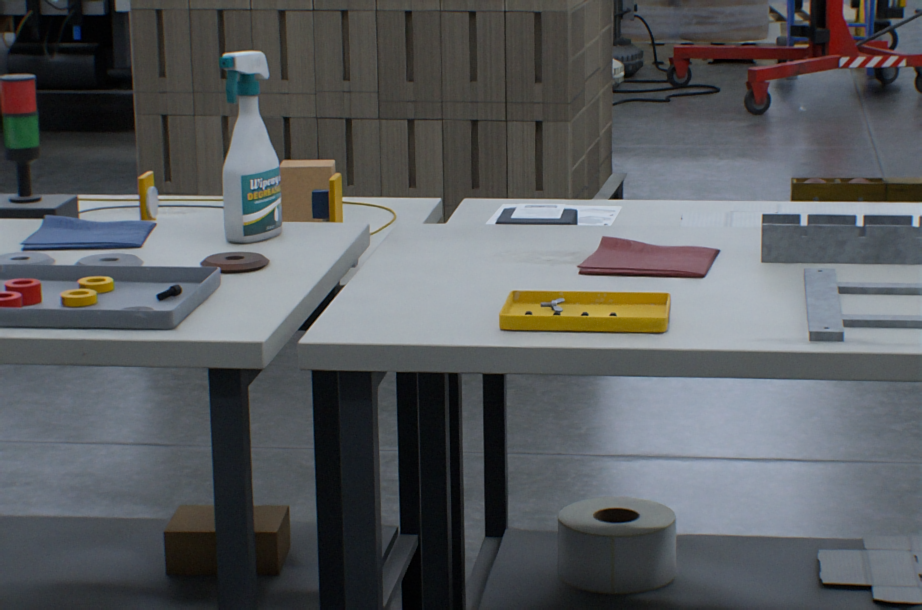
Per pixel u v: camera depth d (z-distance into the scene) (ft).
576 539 11.866
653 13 39.457
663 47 39.321
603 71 24.502
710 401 17.851
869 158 29.264
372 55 22.361
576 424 17.259
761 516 15.034
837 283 8.895
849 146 30.250
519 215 10.968
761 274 9.222
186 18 22.661
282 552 12.323
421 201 12.697
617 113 33.579
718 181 27.722
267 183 10.009
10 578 12.204
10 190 27.762
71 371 19.042
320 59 22.477
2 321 8.469
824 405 17.692
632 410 17.624
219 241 10.047
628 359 8.063
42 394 18.327
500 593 11.876
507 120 22.254
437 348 8.143
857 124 32.183
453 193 22.540
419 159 22.522
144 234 10.156
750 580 12.020
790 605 11.647
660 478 15.887
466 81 22.239
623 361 8.068
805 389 18.166
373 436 8.403
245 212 9.929
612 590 11.834
